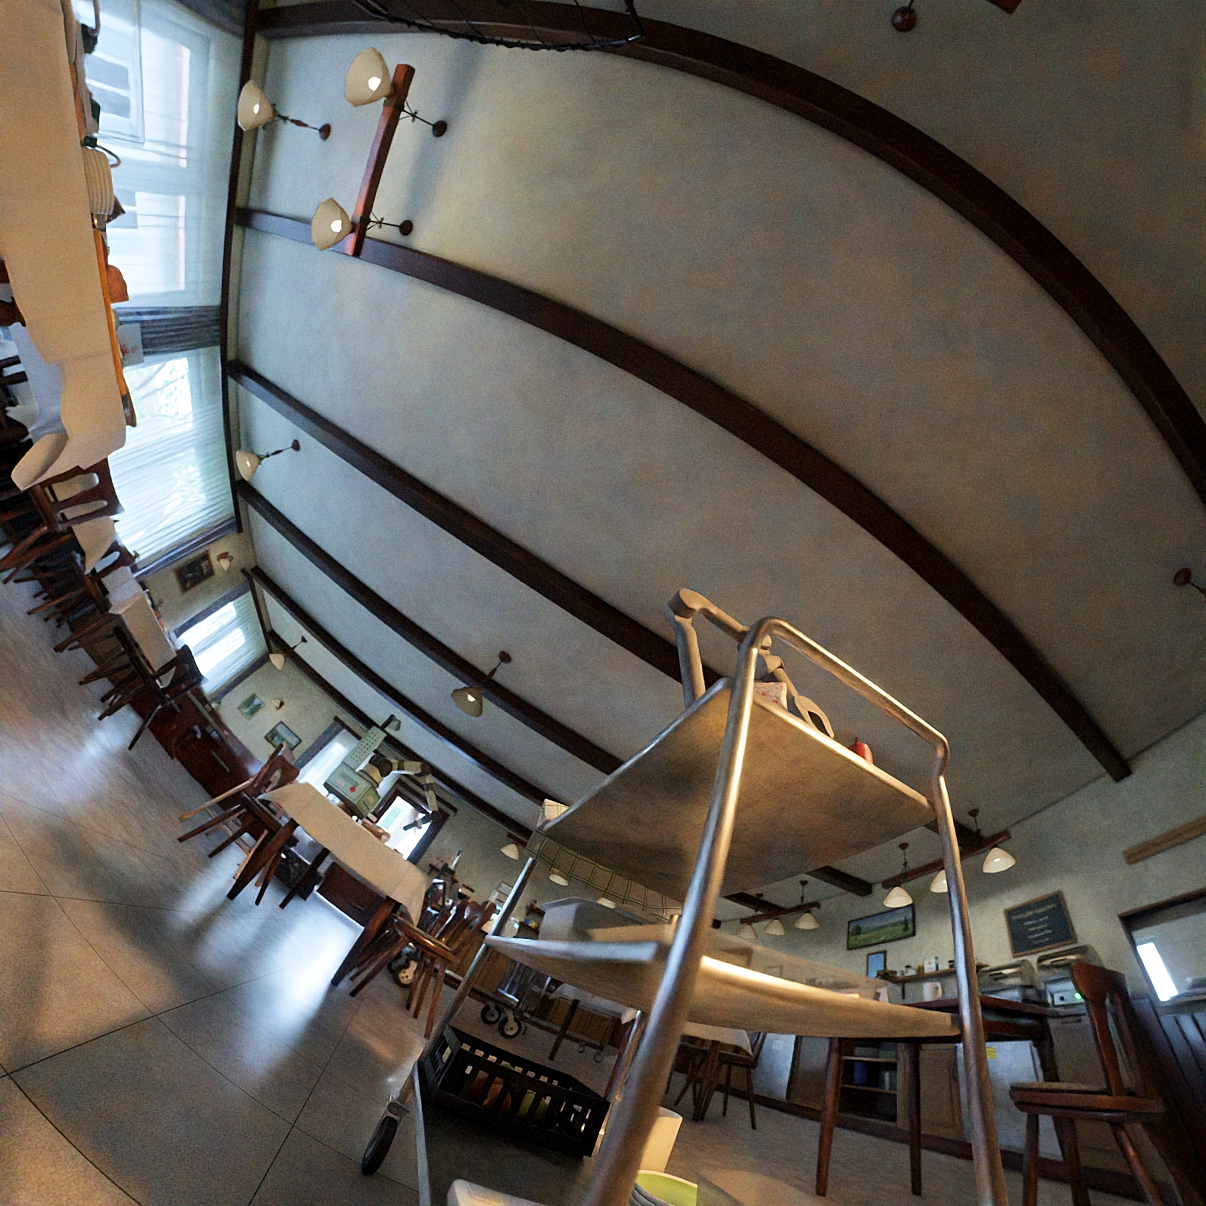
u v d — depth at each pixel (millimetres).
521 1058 509
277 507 3902
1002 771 2352
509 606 3238
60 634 1613
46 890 280
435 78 1269
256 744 5012
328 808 1633
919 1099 798
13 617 884
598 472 2395
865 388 1646
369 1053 689
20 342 528
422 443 2721
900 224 1171
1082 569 1506
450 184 1668
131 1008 252
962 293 1215
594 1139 337
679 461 2193
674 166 1365
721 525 2298
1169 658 1374
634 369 1882
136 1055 197
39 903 250
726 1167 688
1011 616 1837
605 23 908
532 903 5297
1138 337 819
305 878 1976
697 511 2307
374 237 1962
